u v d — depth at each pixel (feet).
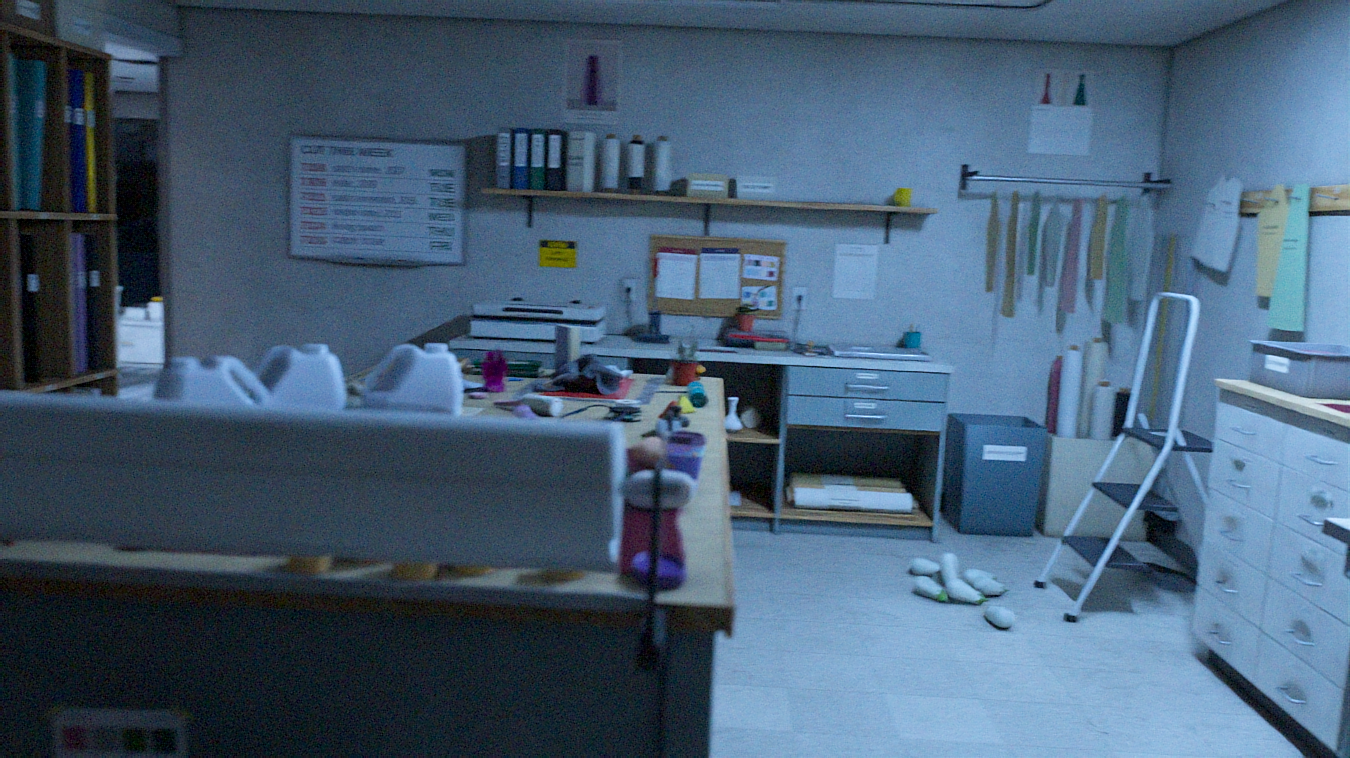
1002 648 12.638
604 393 11.043
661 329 18.633
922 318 18.444
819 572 15.174
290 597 5.096
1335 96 12.964
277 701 5.309
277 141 18.442
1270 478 11.009
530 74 18.138
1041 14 15.704
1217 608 11.986
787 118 18.081
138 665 5.310
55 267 13.649
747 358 16.516
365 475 4.408
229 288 18.813
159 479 4.434
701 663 5.117
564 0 15.527
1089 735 10.484
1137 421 18.393
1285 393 11.193
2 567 5.073
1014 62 17.827
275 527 4.491
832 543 16.638
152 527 4.541
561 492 4.383
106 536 4.987
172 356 19.012
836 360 16.470
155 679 5.316
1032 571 15.681
